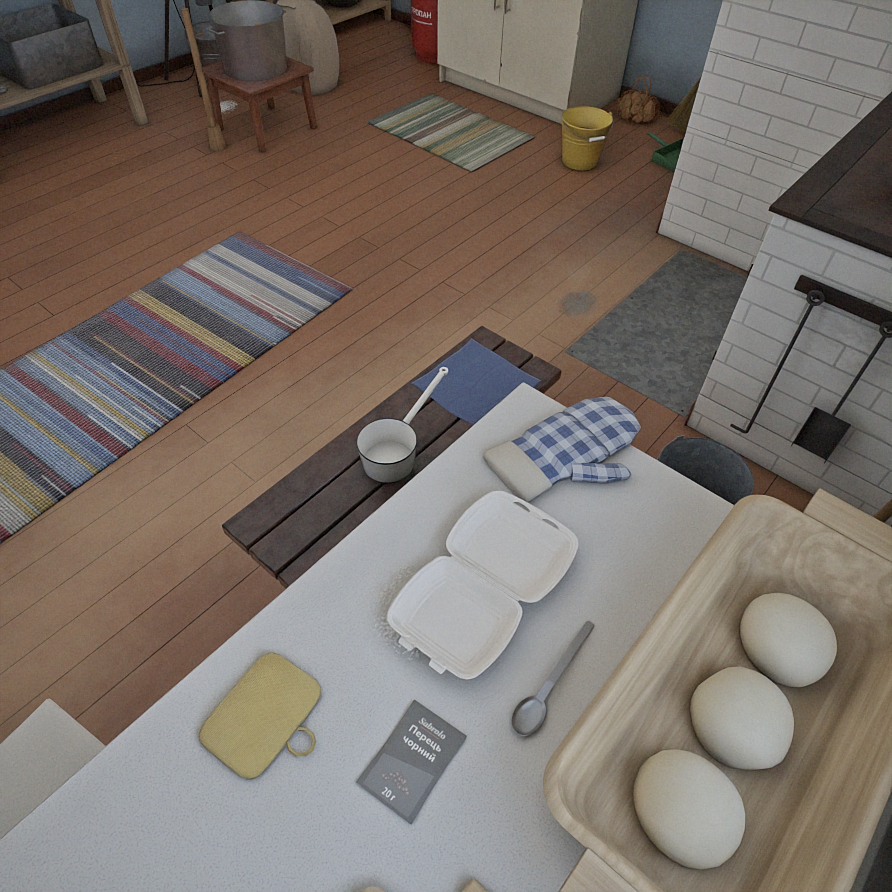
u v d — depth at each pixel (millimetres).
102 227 3000
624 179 3328
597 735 810
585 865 696
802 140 2431
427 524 1113
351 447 1634
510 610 999
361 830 827
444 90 3952
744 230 2761
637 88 3844
